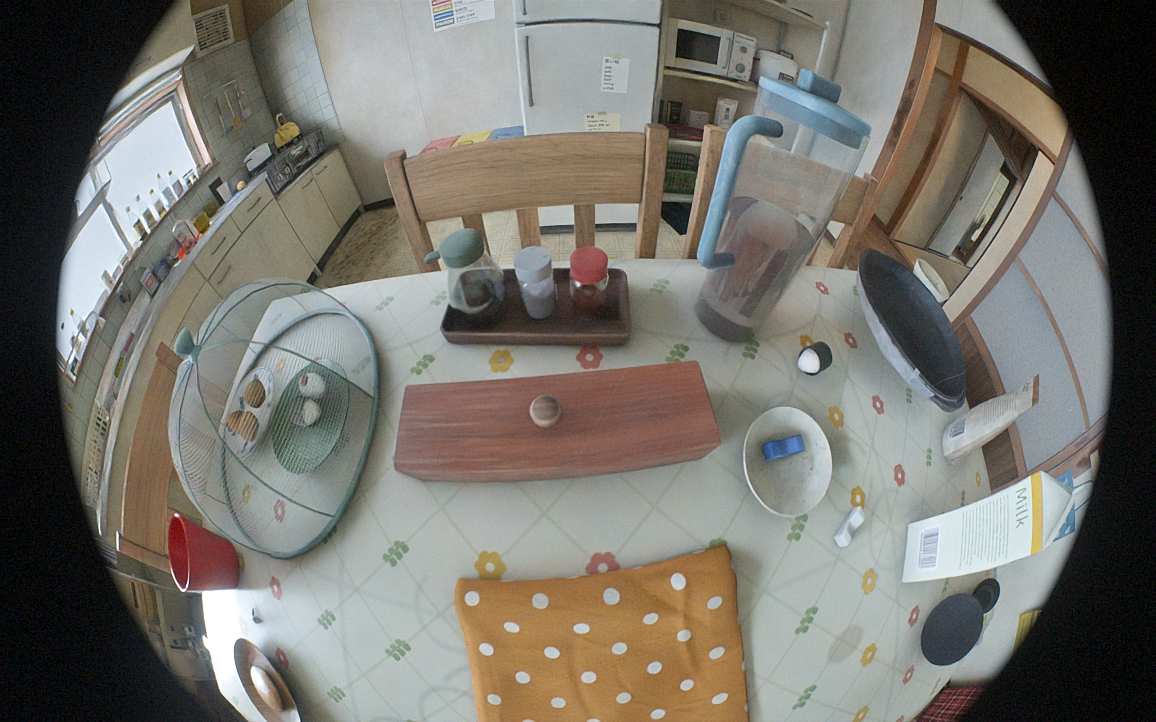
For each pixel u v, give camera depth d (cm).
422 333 31.8
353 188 165.0
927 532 12.9
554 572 19.0
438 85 124.8
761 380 28.2
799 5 72.2
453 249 24.2
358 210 181.8
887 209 174.1
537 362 29.7
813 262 146.9
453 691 11.8
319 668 9.1
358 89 110.7
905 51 42.4
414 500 21.7
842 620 12.9
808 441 23.3
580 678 13.3
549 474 21.0
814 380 27.8
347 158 147.3
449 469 19.3
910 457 20.9
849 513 19.2
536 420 19.6
